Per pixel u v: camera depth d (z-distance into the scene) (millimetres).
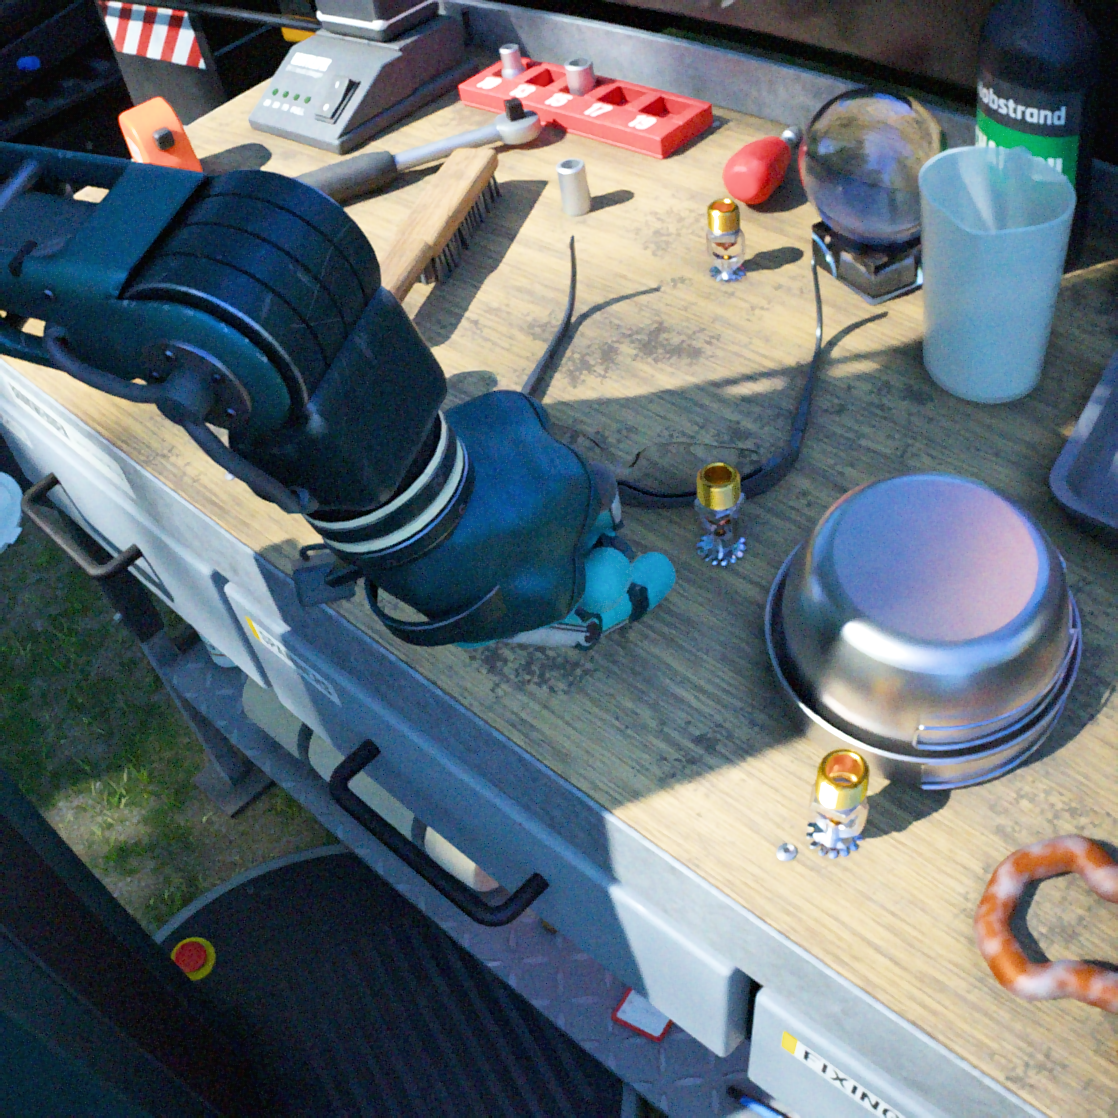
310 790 1187
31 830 727
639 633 564
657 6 894
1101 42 613
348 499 370
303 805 1180
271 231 330
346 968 1062
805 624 477
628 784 508
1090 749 456
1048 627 433
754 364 678
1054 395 605
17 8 2148
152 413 779
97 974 698
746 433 640
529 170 891
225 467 348
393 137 982
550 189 864
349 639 623
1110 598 505
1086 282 664
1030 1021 385
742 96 878
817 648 470
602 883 551
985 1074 378
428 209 800
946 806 460
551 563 421
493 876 696
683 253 770
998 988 399
